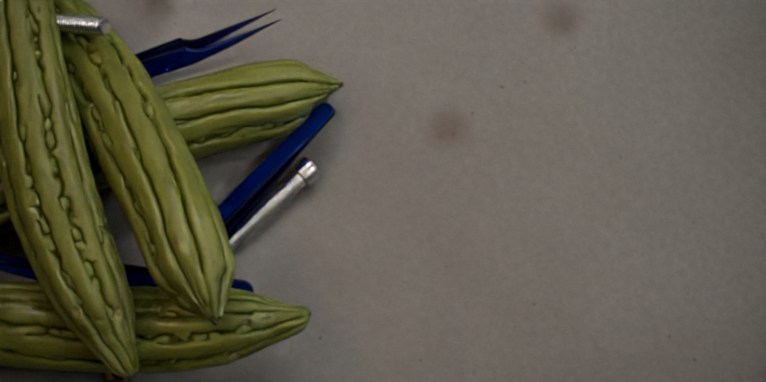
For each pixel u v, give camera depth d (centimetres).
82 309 63.2
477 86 74.6
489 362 70.7
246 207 70.6
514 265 72.1
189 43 73.4
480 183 73.1
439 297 71.4
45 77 64.3
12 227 69.5
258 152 72.8
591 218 73.0
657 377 71.0
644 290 72.2
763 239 73.4
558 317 71.5
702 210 73.6
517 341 71.0
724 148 74.6
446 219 72.5
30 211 63.3
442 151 73.5
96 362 66.4
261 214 71.0
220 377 69.5
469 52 75.1
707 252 73.0
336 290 71.1
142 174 63.7
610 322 71.6
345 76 74.2
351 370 70.1
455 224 72.5
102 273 63.2
